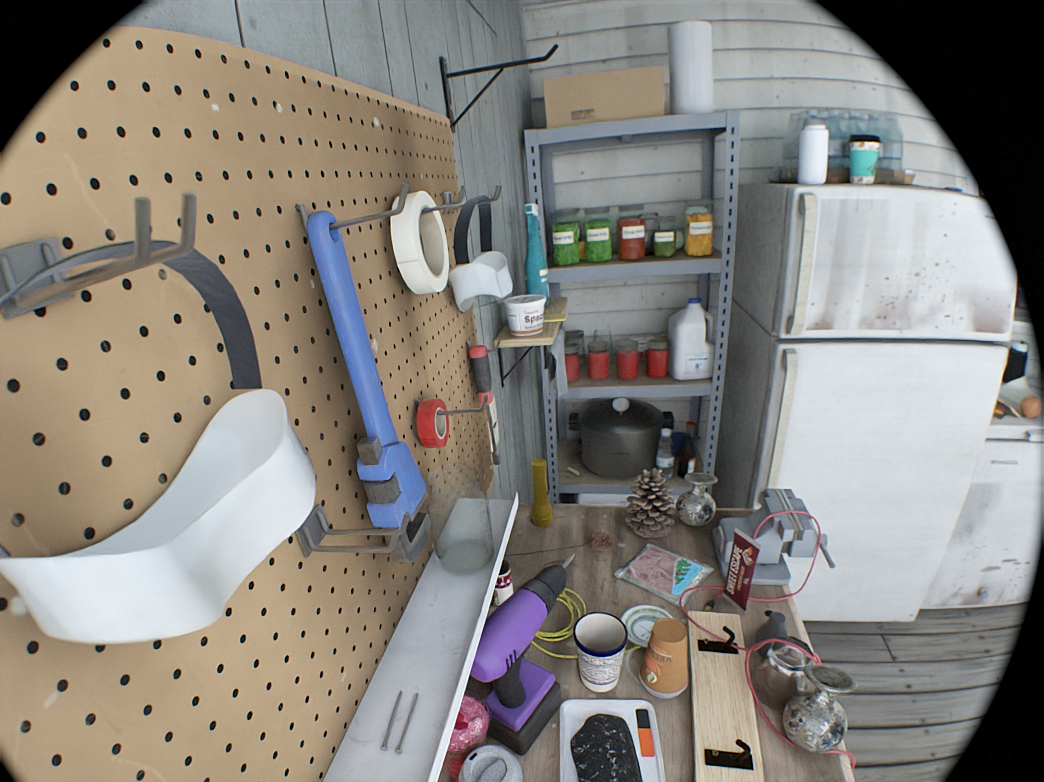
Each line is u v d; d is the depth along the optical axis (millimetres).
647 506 1043
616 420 1896
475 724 613
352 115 445
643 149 1696
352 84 441
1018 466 1367
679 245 1698
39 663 187
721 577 944
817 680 602
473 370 828
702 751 633
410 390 594
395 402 553
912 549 1456
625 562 1019
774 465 1390
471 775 551
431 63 710
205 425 289
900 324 1165
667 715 708
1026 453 1338
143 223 146
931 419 1254
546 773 657
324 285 383
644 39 1515
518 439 1436
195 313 279
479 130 990
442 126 695
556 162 1785
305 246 384
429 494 659
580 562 1036
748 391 1581
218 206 291
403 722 449
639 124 1332
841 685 591
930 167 1449
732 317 1775
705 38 1264
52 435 198
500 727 677
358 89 453
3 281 170
